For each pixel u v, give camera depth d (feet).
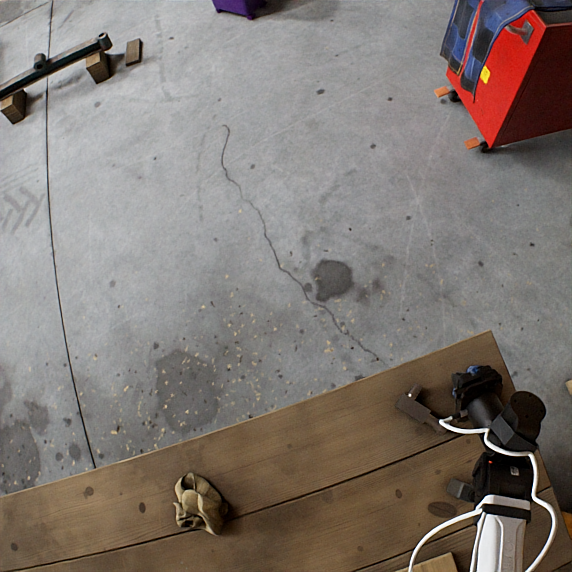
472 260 6.408
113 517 2.830
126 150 6.821
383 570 2.801
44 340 5.966
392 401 3.110
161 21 7.667
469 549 2.844
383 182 6.700
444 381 3.151
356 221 6.525
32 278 6.215
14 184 6.666
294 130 6.924
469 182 6.739
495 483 1.925
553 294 6.304
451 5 7.847
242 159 6.772
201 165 6.741
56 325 6.031
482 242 6.484
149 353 5.969
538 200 6.697
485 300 6.259
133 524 2.825
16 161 6.795
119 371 5.889
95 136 6.906
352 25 7.601
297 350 6.031
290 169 6.733
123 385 5.841
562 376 5.997
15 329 5.993
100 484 2.889
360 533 2.869
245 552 2.811
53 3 8.012
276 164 6.753
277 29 7.554
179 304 6.158
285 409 3.081
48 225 6.456
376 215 6.556
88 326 6.042
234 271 6.297
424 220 6.552
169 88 7.167
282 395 5.873
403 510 2.916
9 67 7.467
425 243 6.458
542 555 1.447
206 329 6.076
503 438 1.980
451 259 6.404
